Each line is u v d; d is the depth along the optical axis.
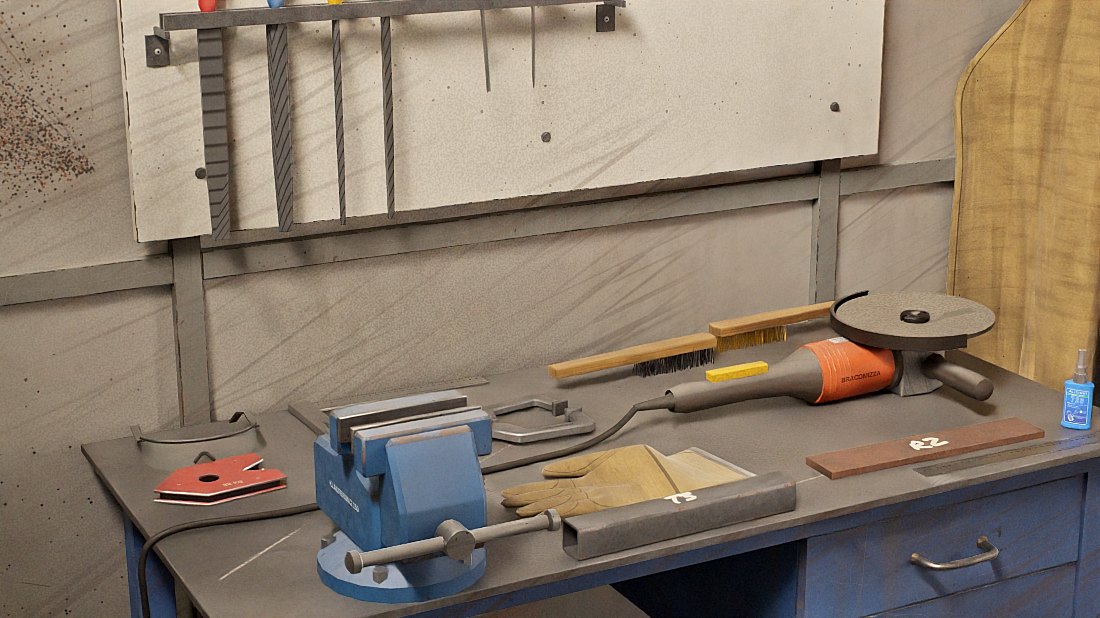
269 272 2.459
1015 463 2.288
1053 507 2.389
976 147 2.975
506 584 1.953
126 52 2.241
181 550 2.038
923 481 2.230
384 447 1.849
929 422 2.433
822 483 2.225
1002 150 2.992
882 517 2.243
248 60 2.317
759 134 2.725
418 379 2.612
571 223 2.646
